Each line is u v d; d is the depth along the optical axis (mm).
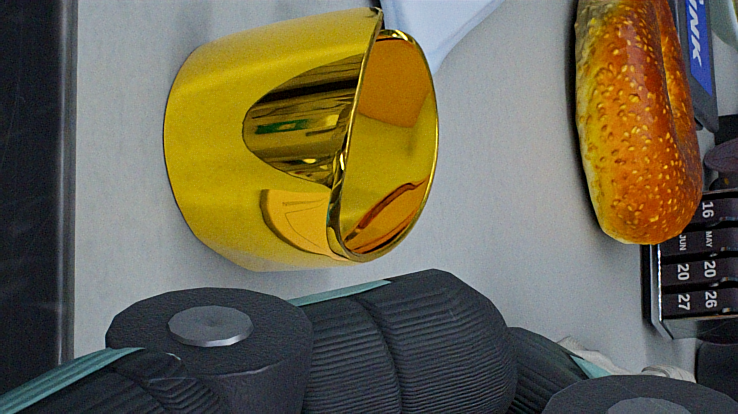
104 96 259
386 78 321
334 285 338
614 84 523
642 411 181
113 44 263
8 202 249
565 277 510
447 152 415
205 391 158
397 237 310
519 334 202
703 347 697
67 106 249
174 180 275
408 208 321
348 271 346
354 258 289
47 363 241
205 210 276
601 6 538
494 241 444
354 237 319
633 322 593
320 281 332
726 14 741
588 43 531
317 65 267
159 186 273
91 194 252
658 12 567
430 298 177
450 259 409
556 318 496
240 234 279
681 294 604
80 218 249
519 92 482
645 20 536
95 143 255
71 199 248
